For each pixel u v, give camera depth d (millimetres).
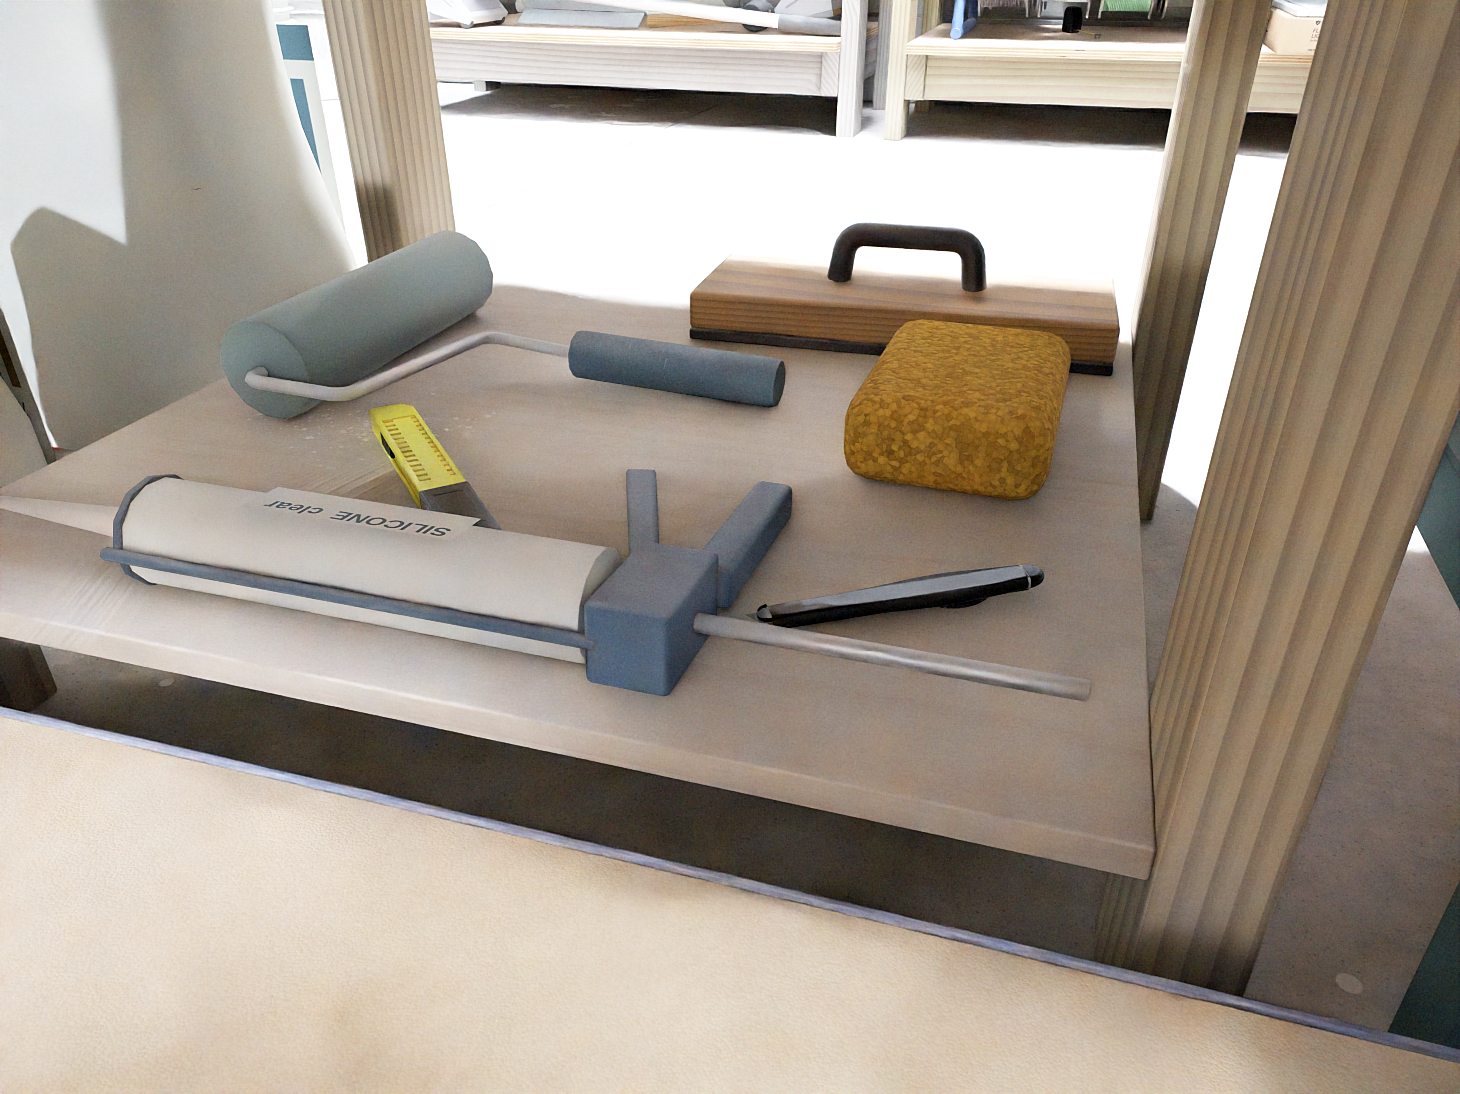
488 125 2455
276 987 317
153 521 460
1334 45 279
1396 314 251
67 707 621
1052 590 489
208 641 453
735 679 431
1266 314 310
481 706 415
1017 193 1836
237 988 317
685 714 411
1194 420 987
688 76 2361
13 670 601
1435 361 253
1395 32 227
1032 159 2106
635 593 404
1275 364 287
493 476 590
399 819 377
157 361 837
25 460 713
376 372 728
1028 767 386
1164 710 380
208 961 325
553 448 622
